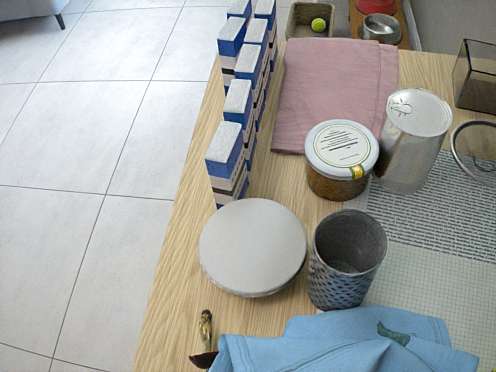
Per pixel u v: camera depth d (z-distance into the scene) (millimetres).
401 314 416
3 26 2285
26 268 1340
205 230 459
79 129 1686
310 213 506
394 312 418
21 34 2189
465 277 441
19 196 1517
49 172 1570
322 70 641
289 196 522
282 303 446
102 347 1176
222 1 2140
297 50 674
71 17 2216
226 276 427
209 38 1955
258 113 566
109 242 1377
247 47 522
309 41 685
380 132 475
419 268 454
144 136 1630
